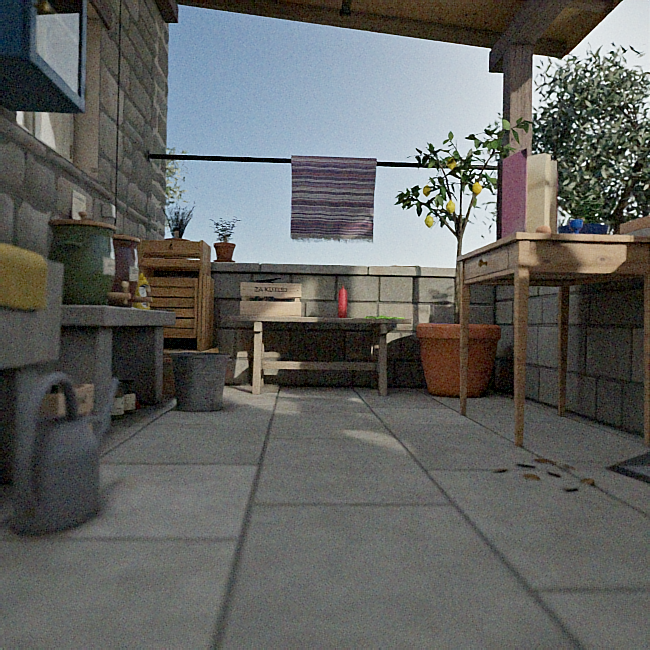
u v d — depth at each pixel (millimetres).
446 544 1152
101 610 864
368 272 3987
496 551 1131
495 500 1450
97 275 2136
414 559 1075
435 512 1348
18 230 2242
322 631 817
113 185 3363
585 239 2106
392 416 2756
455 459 1889
